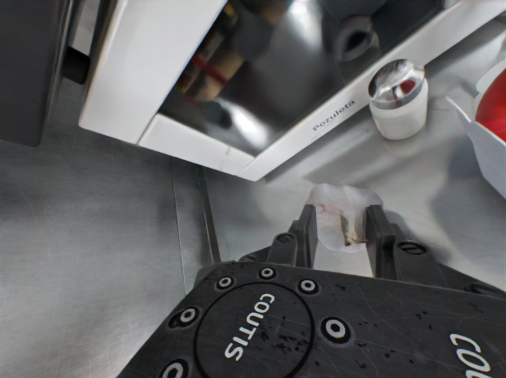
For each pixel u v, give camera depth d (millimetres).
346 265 243
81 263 273
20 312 216
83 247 283
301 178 306
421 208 204
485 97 94
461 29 181
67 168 319
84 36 414
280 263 80
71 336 233
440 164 200
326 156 285
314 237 123
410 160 217
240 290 58
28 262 238
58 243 266
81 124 166
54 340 223
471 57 198
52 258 255
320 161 290
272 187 342
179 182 479
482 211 176
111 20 117
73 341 232
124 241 326
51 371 211
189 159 245
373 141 246
